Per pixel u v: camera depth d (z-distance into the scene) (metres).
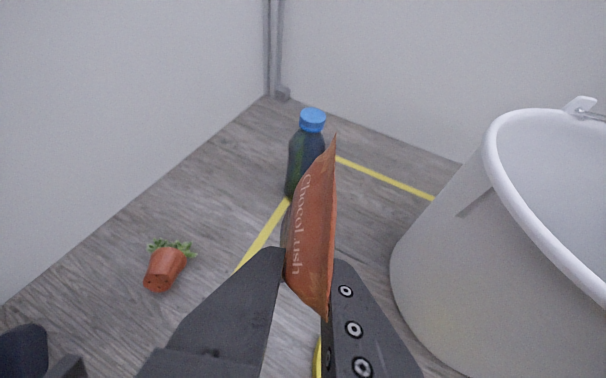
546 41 0.421
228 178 0.521
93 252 0.389
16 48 0.242
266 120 0.668
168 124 0.458
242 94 0.642
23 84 0.257
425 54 0.515
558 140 0.316
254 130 0.634
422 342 0.359
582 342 0.170
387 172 0.594
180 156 0.526
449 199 0.281
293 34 0.614
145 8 0.335
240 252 0.419
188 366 0.068
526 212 0.177
